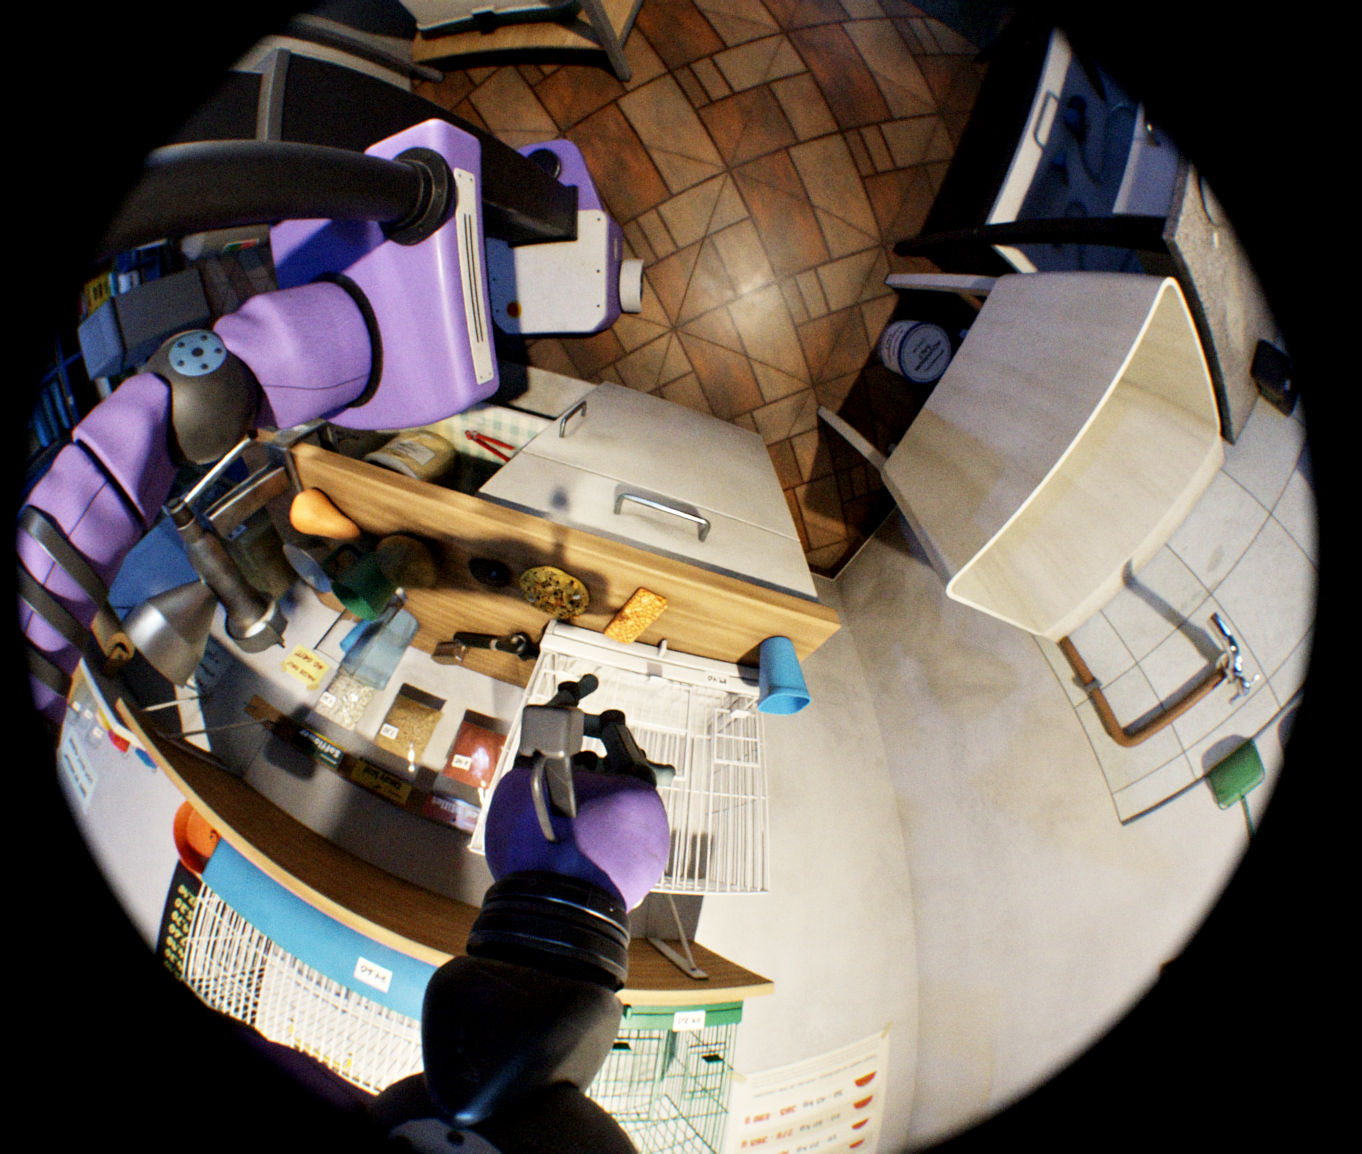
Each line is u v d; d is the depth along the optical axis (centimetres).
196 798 12.7
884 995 32.0
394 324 23.6
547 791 10.8
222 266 55.2
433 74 30.8
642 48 35.4
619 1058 21.4
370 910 18.9
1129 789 20.1
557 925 6.8
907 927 45.4
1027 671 52.4
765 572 50.3
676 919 36.7
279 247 15.6
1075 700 38.5
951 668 74.3
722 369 99.6
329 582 44.9
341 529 38.0
